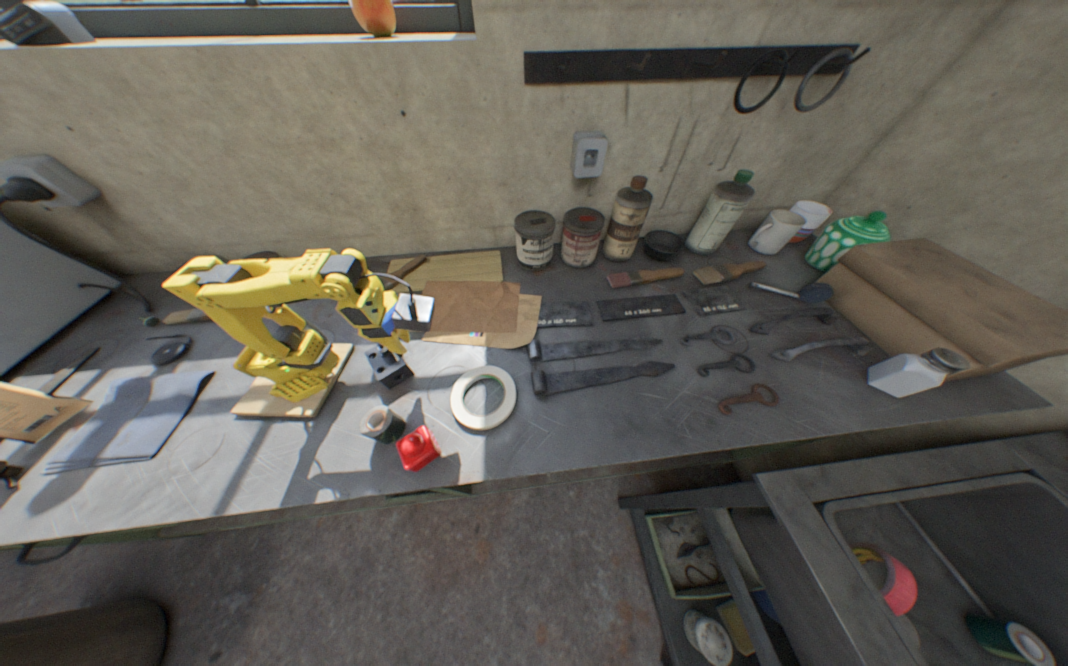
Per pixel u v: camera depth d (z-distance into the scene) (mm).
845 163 660
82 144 464
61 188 478
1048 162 435
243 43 395
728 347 514
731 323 552
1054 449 413
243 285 263
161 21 458
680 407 439
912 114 573
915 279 461
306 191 569
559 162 580
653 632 865
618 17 415
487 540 1015
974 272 472
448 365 493
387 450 400
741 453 1008
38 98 414
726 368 485
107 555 994
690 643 748
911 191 585
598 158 539
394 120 487
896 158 602
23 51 376
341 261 278
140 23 458
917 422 421
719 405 436
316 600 916
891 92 544
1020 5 446
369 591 929
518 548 1000
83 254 624
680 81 489
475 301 594
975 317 405
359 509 952
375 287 317
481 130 516
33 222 556
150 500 361
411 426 422
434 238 698
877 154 632
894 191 610
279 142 494
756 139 589
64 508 356
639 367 482
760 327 540
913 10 448
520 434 413
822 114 563
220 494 365
